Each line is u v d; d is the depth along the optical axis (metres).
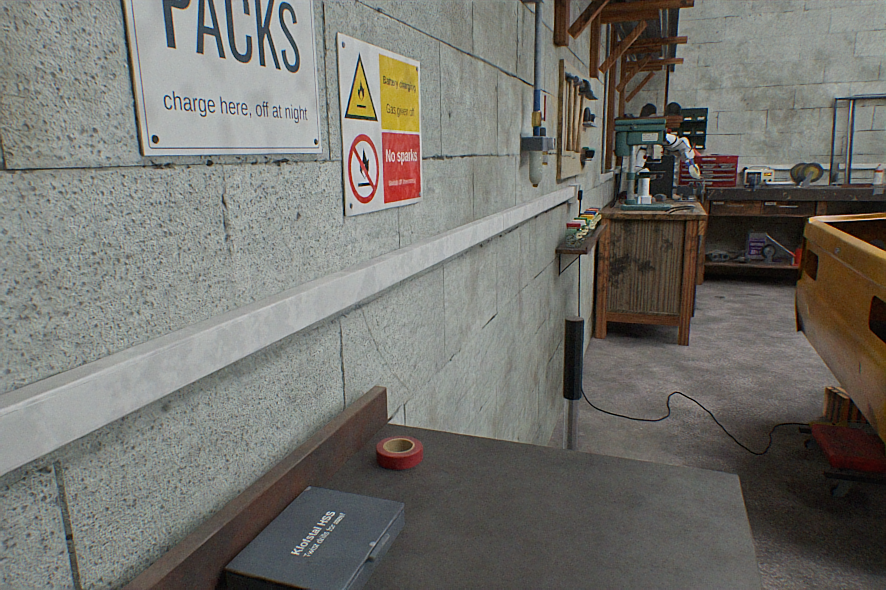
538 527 0.682
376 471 0.810
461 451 0.860
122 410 0.496
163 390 0.536
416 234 1.148
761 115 6.082
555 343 2.834
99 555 0.519
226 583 0.602
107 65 0.500
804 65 5.869
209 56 0.601
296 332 0.786
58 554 0.484
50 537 0.477
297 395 0.795
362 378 0.970
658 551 0.638
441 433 0.916
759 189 5.624
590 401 3.268
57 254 0.468
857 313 2.091
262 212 0.705
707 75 6.170
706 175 5.957
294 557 0.595
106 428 0.519
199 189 0.606
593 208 3.371
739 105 6.129
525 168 2.005
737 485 0.760
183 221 0.589
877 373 1.827
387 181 1.004
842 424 2.808
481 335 1.623
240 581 0.579
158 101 0.545
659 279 4.159
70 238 0.477
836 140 5.908
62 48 0.462
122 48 0.512
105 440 0.520
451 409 1.414
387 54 0.976
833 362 2.361
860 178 5.909
